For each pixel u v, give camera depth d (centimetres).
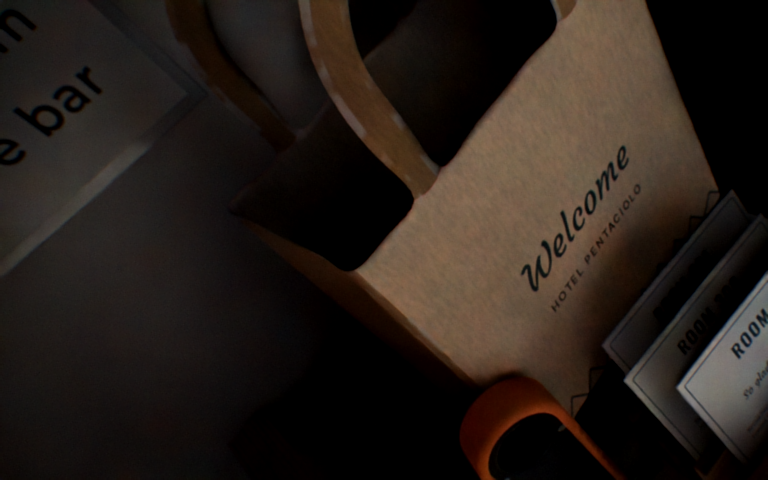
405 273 25.9
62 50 33.8
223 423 45.4
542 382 33.5
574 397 35.7
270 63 40.3
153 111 36.8
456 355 28.9
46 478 39.8
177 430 43.6
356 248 37.9
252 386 45.8
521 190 29.2
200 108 38.7
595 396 37.0
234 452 43.9
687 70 36.5
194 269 41.1
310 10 21.1
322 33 21.5
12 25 32.5
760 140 37.2
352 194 37.0
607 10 30.1
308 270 33.6
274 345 45.9
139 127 36.6
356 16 42.8
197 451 44.8
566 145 30.5
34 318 36.9
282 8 39.9
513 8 38.5
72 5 33.5
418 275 26.4
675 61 36.5
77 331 38.3
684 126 36.2
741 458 31.7
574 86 29.9
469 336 29.1
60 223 35.8
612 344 32.4
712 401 30.2
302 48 41.3
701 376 29.6
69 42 33.9
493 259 29.1
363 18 43.1
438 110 39.5
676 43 35.4
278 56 40.5
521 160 28.8
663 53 33.6
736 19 31.5
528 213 29.8
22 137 33.8
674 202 37.6
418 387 44.0
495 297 29.7
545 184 30.1
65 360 38.4
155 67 36.3
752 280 33.0
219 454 45.9
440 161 40.5
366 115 23.2
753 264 32.8
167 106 37.1
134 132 36.5
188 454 44.5
